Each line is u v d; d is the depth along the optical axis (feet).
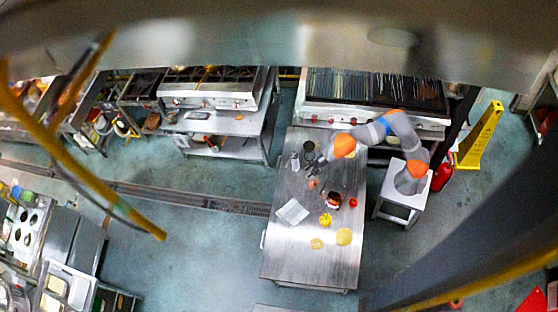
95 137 11.333
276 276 6.774
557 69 7.725
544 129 9.113
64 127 9.659
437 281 2.699
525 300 7.164
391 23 0.686
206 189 10.695
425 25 0.664
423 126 8.040
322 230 7.200
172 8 0.747
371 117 8.180
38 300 6.191
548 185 1.166
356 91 8.588
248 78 9.083
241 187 10.587
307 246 7.050
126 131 12.527
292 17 0.731
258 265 9.196
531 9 0.512
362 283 8.547
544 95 9.384
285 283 8.337
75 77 10.896
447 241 2.644
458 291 2.472
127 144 11.723
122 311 8.095
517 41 0.606
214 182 10.798
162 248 9.756
